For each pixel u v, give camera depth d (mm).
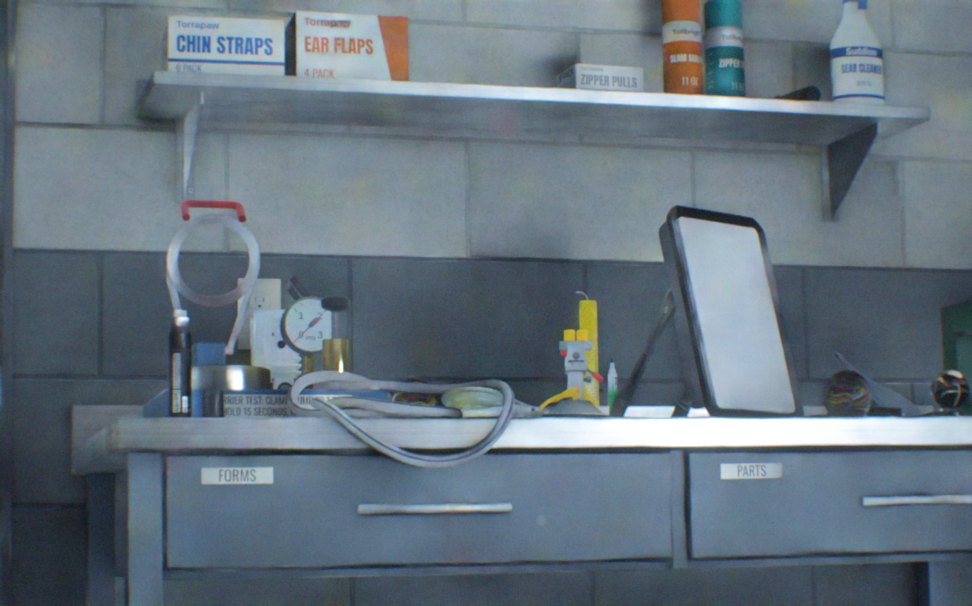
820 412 3514
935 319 3620
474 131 3418
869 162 3622
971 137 3689
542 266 3421
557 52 3479
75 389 3175
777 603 3464
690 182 3518
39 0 3237
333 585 3251
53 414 3160
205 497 2523
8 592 3096
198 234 3262
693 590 3423
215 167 3284
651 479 2693
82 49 3247
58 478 3150
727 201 3533
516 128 3407
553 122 3365
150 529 2499
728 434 2679
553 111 3281
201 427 2483
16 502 3127
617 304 3451
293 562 2544
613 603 3380
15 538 3119
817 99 3361
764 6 3603
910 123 3422
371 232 3344
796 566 3482
